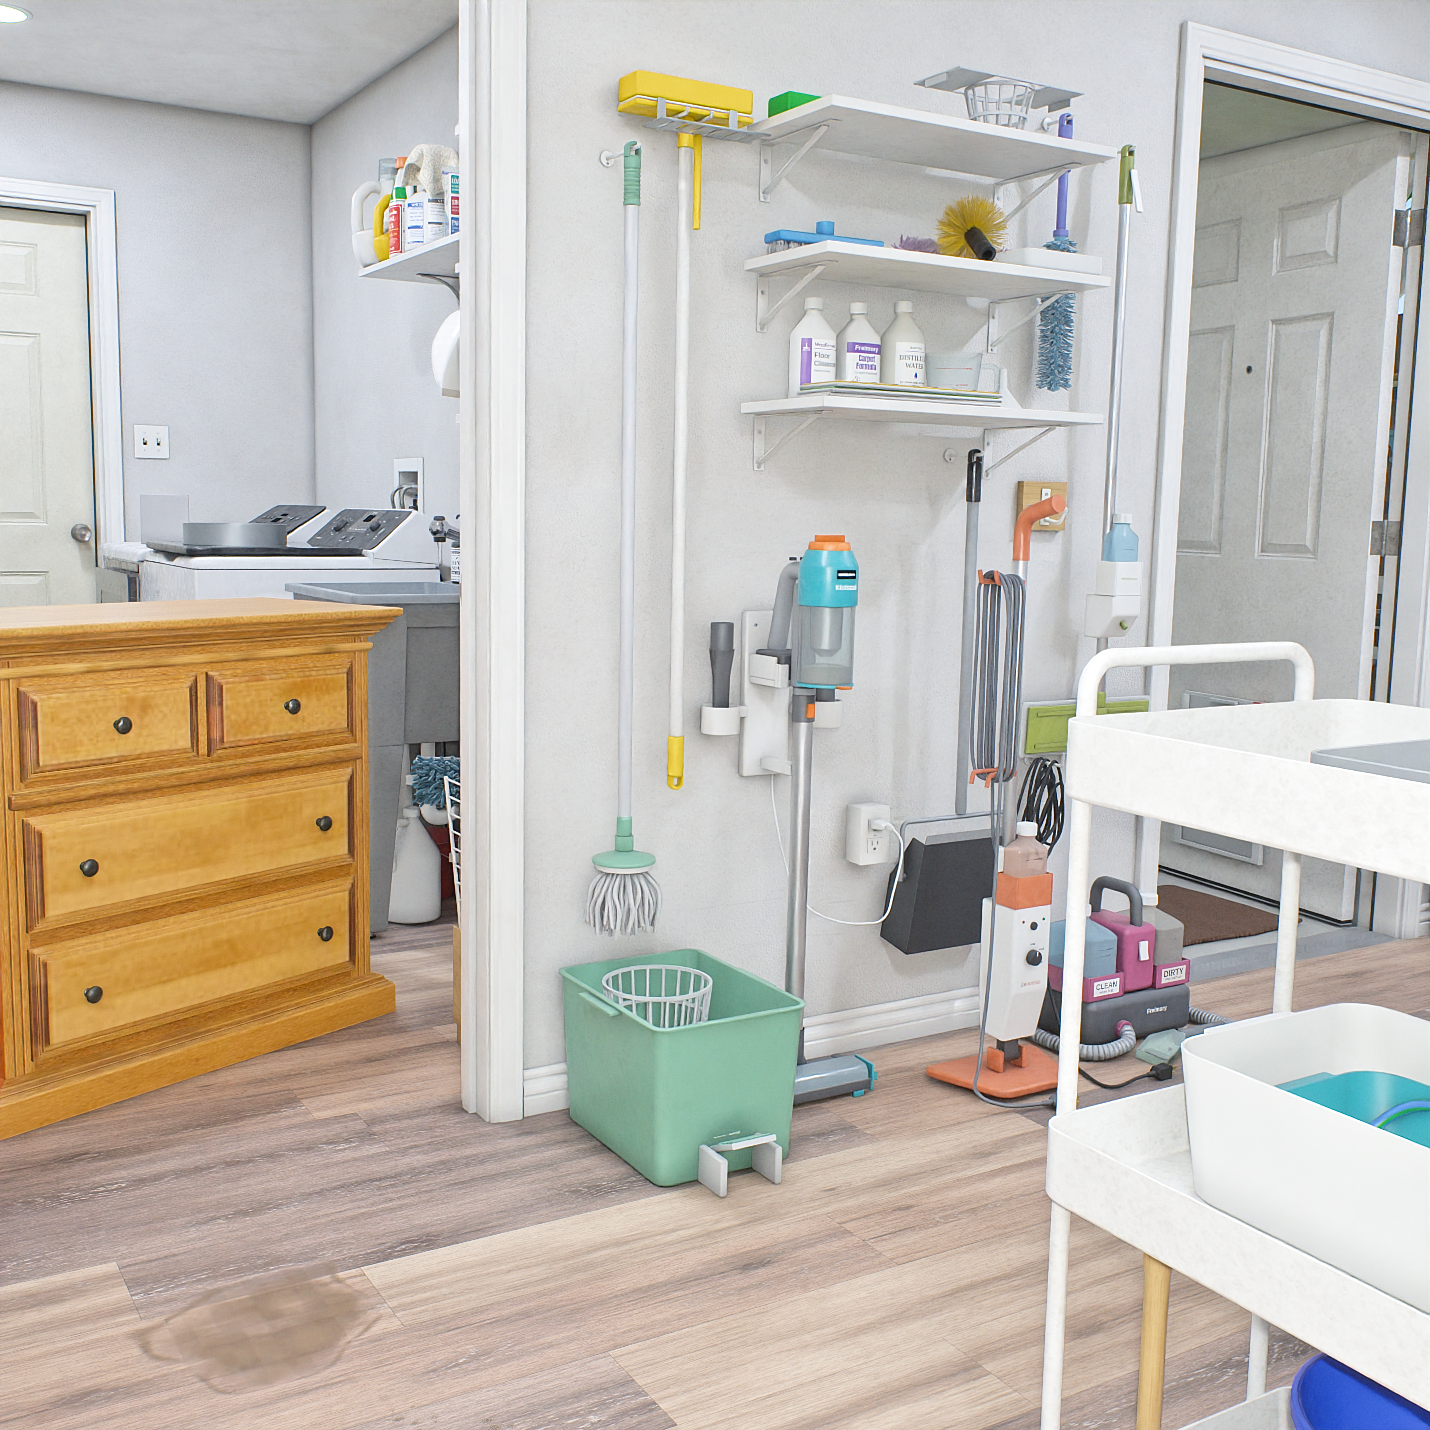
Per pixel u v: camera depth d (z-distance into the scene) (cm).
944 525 308.1
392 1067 296.3
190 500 554.3
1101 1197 134.3
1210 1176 138.0
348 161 525.7
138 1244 223.9
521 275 253.6
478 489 260.0
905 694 308.1
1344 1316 113.4
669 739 274.8
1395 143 386.4
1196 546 454.8
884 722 306.2
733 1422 183.1
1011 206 307.2
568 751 270.7
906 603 305.5
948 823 318.1
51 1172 247.3
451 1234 228.9
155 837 279.8
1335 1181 126.0
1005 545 317.0
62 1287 211.3
